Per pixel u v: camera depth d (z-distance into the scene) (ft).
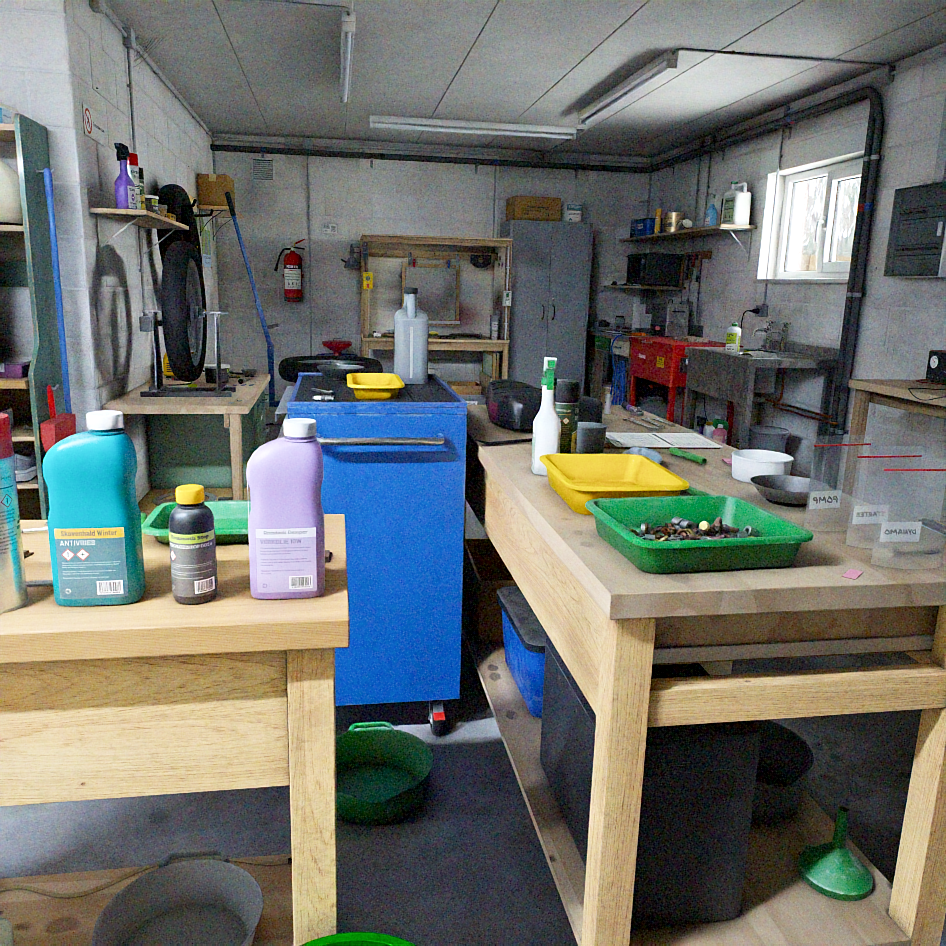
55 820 6.220
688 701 3.988
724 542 3.897
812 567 4.106
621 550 4.188
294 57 14.152
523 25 12.087
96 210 10.715
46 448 9.568
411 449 6.798
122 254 12.377
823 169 16.115
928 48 12.670
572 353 23.164
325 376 8.285
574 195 23.555
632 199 23.848
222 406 11.413
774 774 6.034
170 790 3.471
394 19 11.972
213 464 14.095
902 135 13.285
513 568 6.151
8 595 3.292
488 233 23.389
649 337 20.071
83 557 3.317
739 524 4.654
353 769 6.952
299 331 23.141
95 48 11.064
